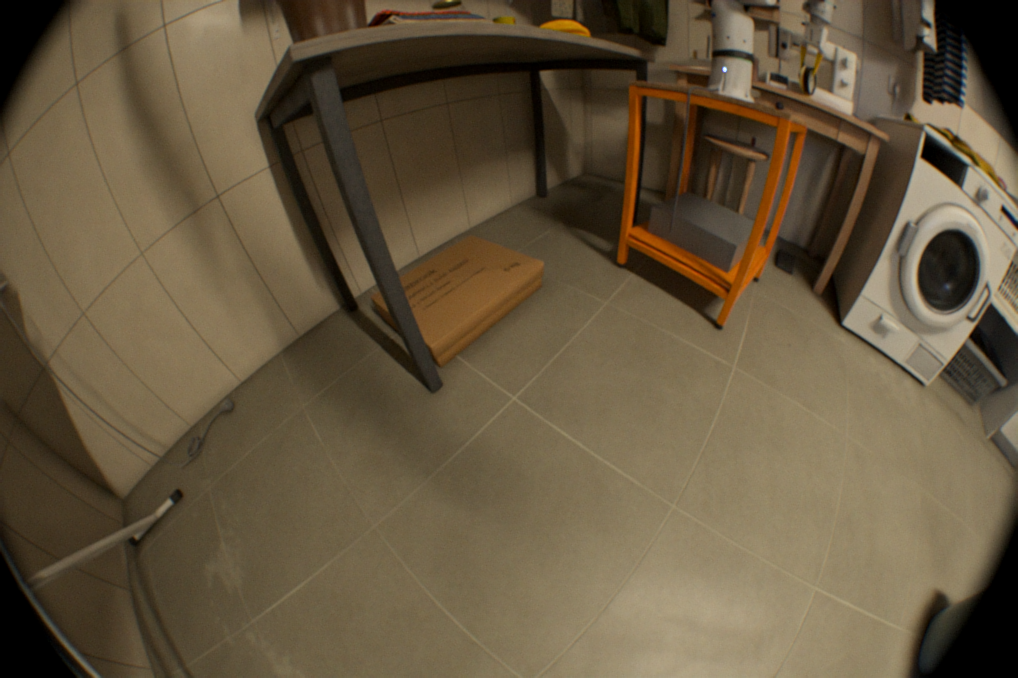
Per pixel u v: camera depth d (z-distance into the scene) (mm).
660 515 498
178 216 514
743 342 767
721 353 754
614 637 344
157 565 345
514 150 1390
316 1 206
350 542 514
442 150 1114
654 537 470
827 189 845
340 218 949
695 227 798
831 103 475
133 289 458
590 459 613
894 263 438
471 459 646
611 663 307
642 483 554
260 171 663
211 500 551
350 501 584
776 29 458
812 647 164
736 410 623
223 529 495
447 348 816
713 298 917
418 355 682
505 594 434
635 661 299
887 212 431
